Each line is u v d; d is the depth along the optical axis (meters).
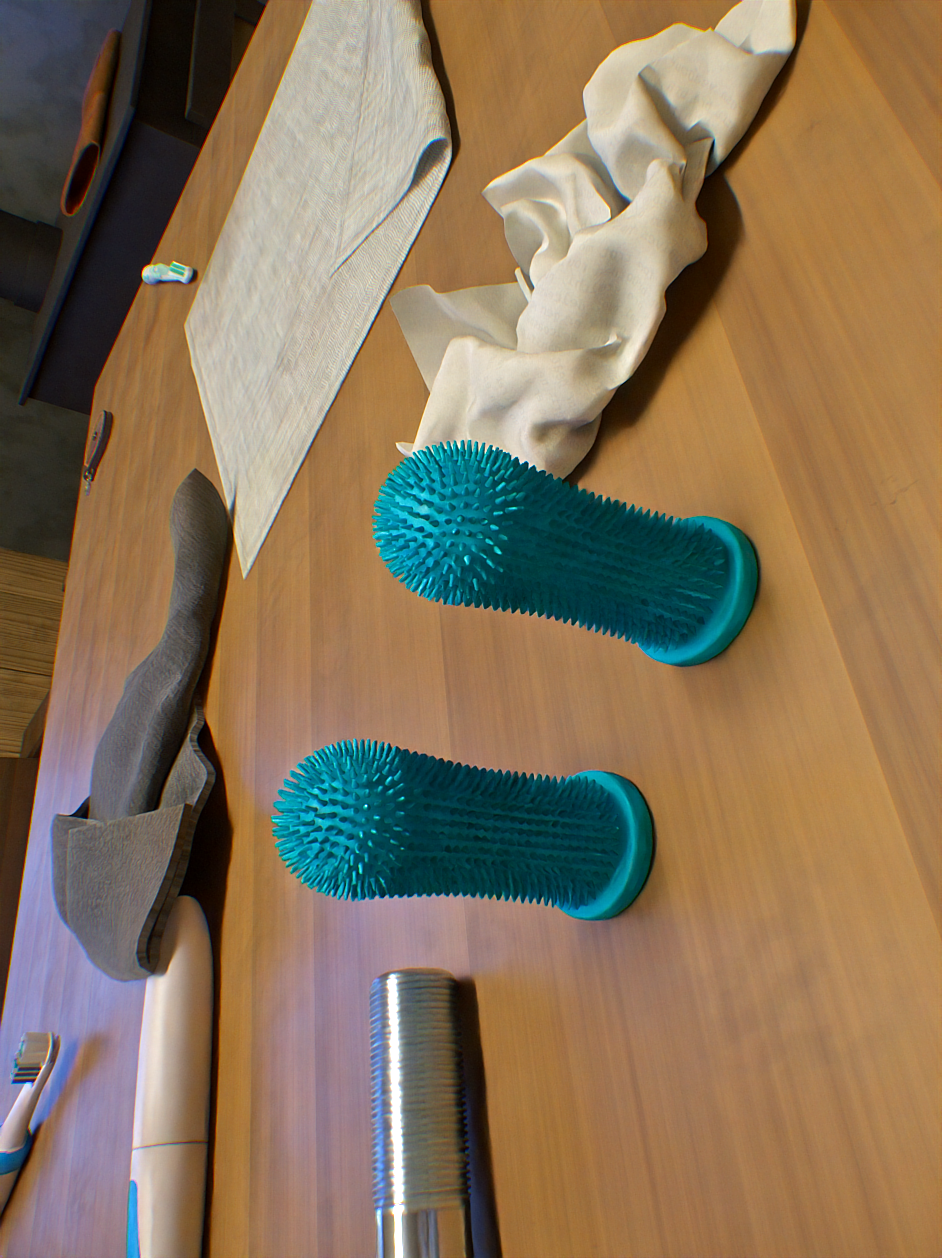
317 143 0.493
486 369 0.224
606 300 0.209
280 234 0.512
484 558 0.155
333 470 0.373
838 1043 0.145
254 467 0.456
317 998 0.286
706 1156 0.160
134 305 0.886
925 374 0.159
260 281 0.525
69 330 1.610
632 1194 0.171
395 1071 0.208
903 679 0.150
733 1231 0.153
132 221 1.450
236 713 0.403
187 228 0.751
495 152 0.317
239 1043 0.325
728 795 0.174
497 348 0.228
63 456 2.302
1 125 2.110
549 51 0.301
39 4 1.913
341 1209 0.249
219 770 0.404
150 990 0.344
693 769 0.182
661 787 0.188
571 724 0.216
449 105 0.359
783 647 0.171
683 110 0.210
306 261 0.462
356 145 0.434
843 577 0.164
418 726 0.273
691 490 0.201
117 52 1.583
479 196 0.319
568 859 0.180
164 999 0.339
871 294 0.173
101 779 0.468
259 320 0.508
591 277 0.205
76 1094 0.470
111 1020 0.450
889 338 0.167
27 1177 0.510
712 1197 0.158
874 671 0.155
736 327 0.200
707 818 0.177
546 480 0.161
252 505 0.445
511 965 0.214
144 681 0.451
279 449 0.431
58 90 2.059
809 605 0.168
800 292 0.187
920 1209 0.130
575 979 0.196
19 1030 0.604
